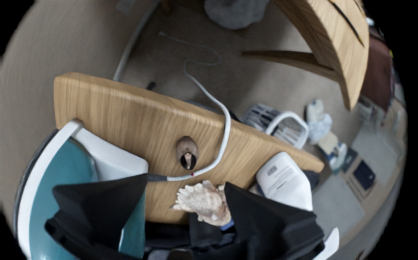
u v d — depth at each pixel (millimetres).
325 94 1014
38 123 165
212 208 201
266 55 505
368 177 1143
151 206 266
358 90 150
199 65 784
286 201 161
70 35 154
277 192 181
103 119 145
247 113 950
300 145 768
